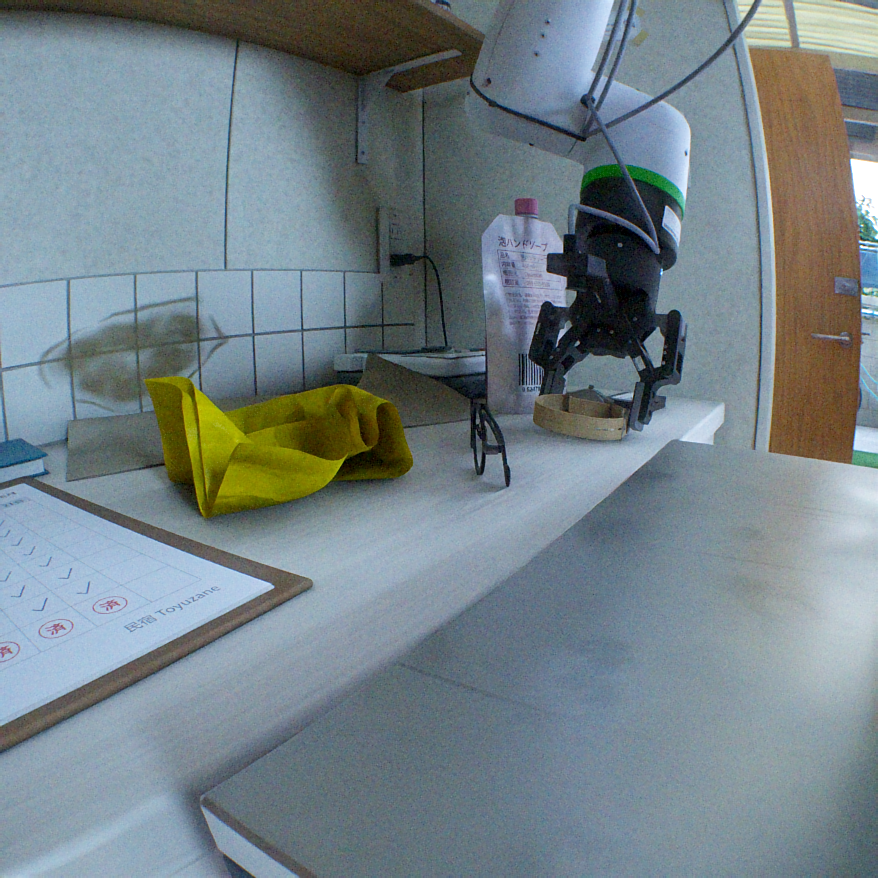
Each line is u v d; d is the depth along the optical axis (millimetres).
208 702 146
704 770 84
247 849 75
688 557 174
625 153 457
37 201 431
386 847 73
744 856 63
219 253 636
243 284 665
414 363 658
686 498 232
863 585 141
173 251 584
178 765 119
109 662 150
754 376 695
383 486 349
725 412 731
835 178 1223
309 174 722
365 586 221
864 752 76
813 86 1152
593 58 416
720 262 685
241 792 83
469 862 70
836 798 68
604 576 164
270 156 662
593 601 150
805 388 1454
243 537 269
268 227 687
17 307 437
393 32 593
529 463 397
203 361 639
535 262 583
